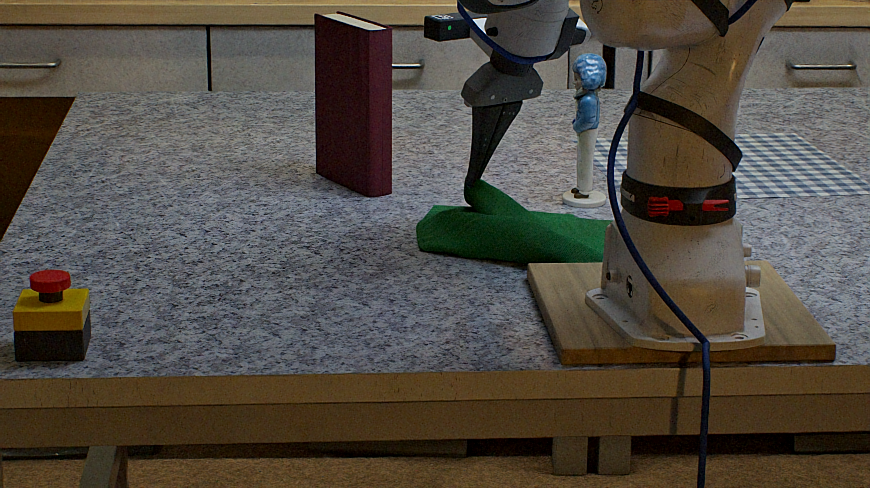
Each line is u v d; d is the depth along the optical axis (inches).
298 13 123.62
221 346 73.26
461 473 136.05
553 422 72.21
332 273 82.44
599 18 70.22
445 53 125.33
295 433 71.55
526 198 94.77
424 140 106.54
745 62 73.08
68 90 125.00
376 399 70.95
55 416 70.62
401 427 71.80
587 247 82.98
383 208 92.69
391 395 70.95
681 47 74.52
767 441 142.40
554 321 74.38
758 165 101.61
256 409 71.14
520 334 74.97
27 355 71.30
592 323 74.19
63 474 135.16
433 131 108.70
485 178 98.51
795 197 95.48
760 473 136.60
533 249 82.97
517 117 112.42
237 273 82.30
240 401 70.57
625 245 74.35
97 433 70.95
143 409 70.80
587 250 82.87
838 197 95.57
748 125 111.00
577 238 87.83
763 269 81.29
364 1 124.59
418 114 112.93
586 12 70.82
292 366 71.20
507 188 96.60
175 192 95.19
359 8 123.70
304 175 98.72
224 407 71.02
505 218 84.47
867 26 125.58
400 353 72.70
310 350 72.92
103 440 71.06
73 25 123.77
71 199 93.71
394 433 71.86
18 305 71.32
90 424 70.82
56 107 150.64
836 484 134.86
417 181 97.77
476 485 134.05
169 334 74.54
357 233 88.45
